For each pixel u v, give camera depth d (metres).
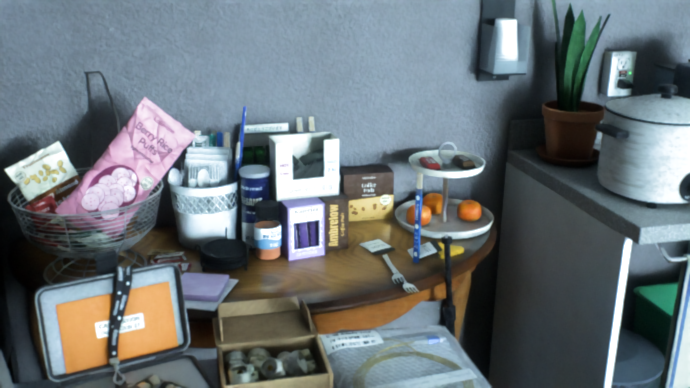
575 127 1.880
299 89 1.871
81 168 1.721
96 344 1.063
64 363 1.046
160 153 1.590
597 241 1.677
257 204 1.675
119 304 1.065
